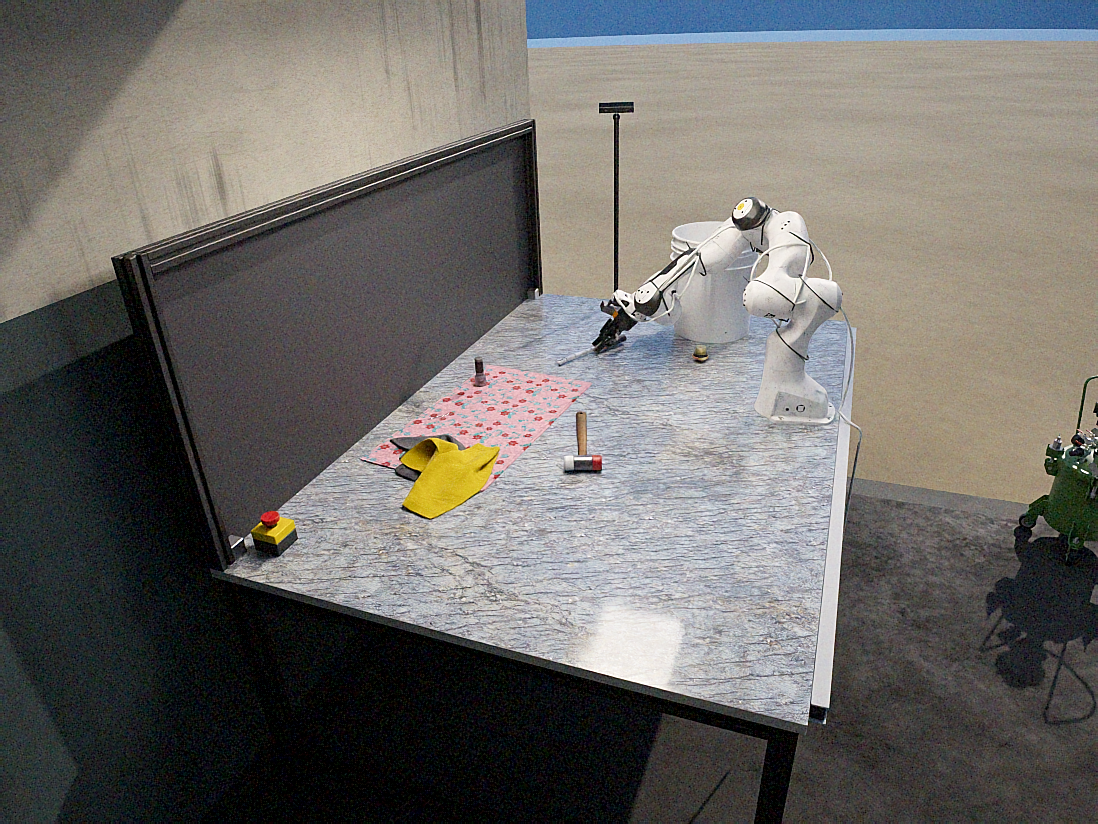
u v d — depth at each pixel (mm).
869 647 2441
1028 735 2107
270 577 1598
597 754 2131
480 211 2611
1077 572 2705
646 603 1483
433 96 2398
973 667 2341
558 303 3050
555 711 2272
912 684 2296
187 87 1513
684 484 1851
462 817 1739
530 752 2146
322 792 2053
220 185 1635
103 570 1488
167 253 1368
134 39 1382
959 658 2377
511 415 2200
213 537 1578
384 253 2099
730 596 1490
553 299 3095
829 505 1746
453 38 2460
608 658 1360
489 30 2683
